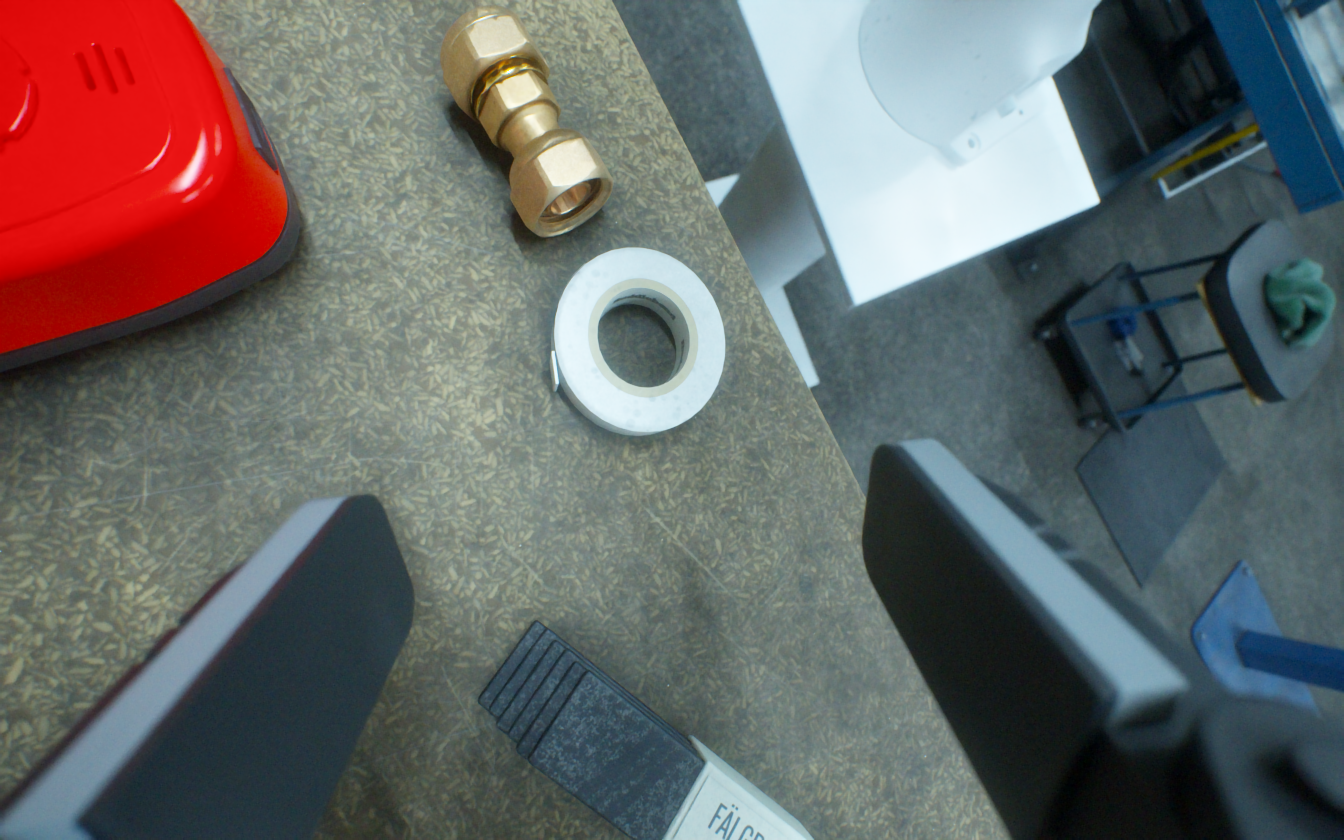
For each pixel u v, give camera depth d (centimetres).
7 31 7.5
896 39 40.4
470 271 13.4
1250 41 67.7
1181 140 135.2
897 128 43.5
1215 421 166.6
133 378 10.9
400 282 12.8
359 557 6.1
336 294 12.4
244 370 11.6
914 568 6.1
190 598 10.8
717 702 14.1
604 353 14.3
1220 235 180.9
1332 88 65.6
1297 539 172.9
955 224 44.3
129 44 8.0
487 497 12.9
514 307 13.7
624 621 13.6
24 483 10.2
